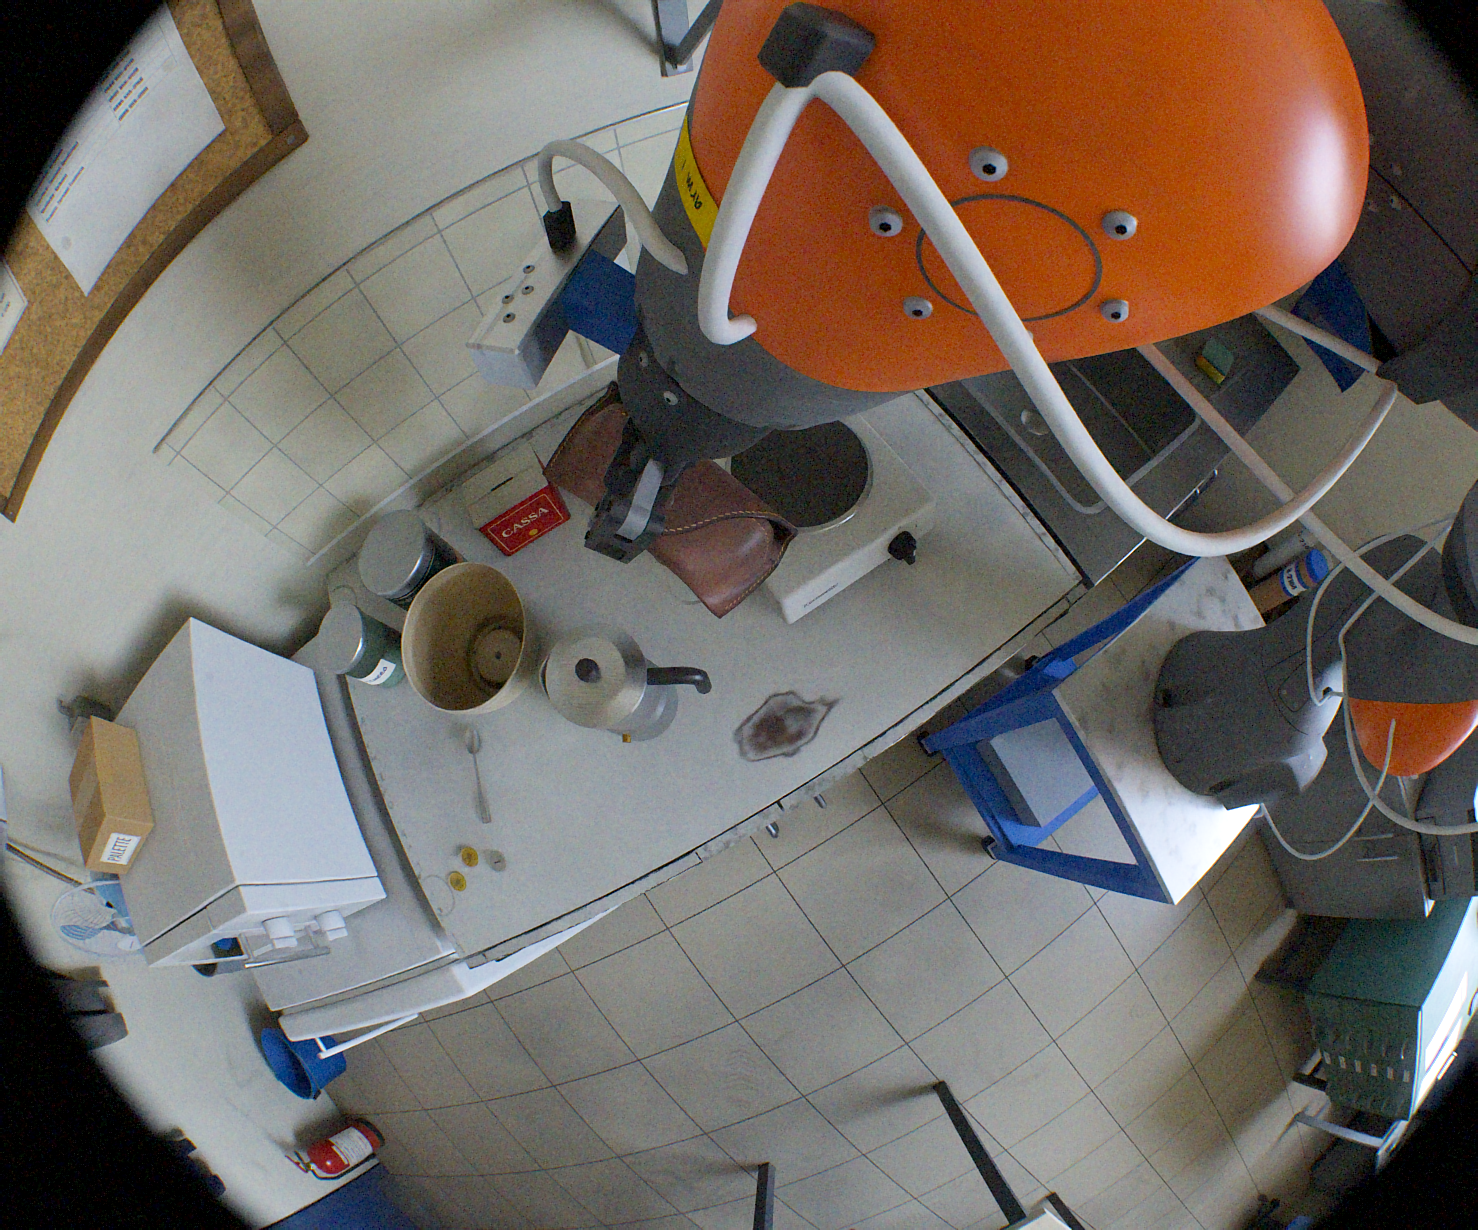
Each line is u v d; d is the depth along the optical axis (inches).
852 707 22.88
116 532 11.12
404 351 18.77
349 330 15.95
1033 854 38.73
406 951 18.79
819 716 22.77
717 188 3.53
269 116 6.34
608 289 7.31
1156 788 22.53
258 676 18.32
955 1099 35.98
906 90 1.98
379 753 21.66
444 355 20.45
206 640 15.07
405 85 9.48
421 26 7.77
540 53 11.50
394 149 11.41
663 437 8.44
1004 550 25.45
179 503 14.09
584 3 10.37
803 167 2.81
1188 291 2.55
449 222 15.38
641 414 8.23
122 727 10.89
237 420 14.33
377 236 13.89
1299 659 15.43
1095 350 3.78
